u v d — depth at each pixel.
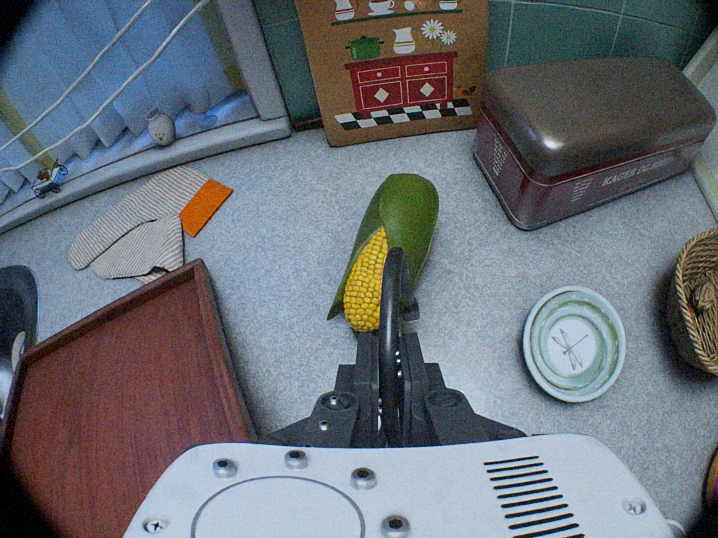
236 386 0.214
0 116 0.312
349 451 0.072
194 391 0.222
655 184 0.356
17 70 0.276
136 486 0.161
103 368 0.253
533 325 0.285
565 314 0.293
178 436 0.192
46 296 0.367
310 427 0.090
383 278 0.152
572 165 0.264
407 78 0.350
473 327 0.308
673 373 0.258
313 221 0.372
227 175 0.415
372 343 0.138
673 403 0.245
